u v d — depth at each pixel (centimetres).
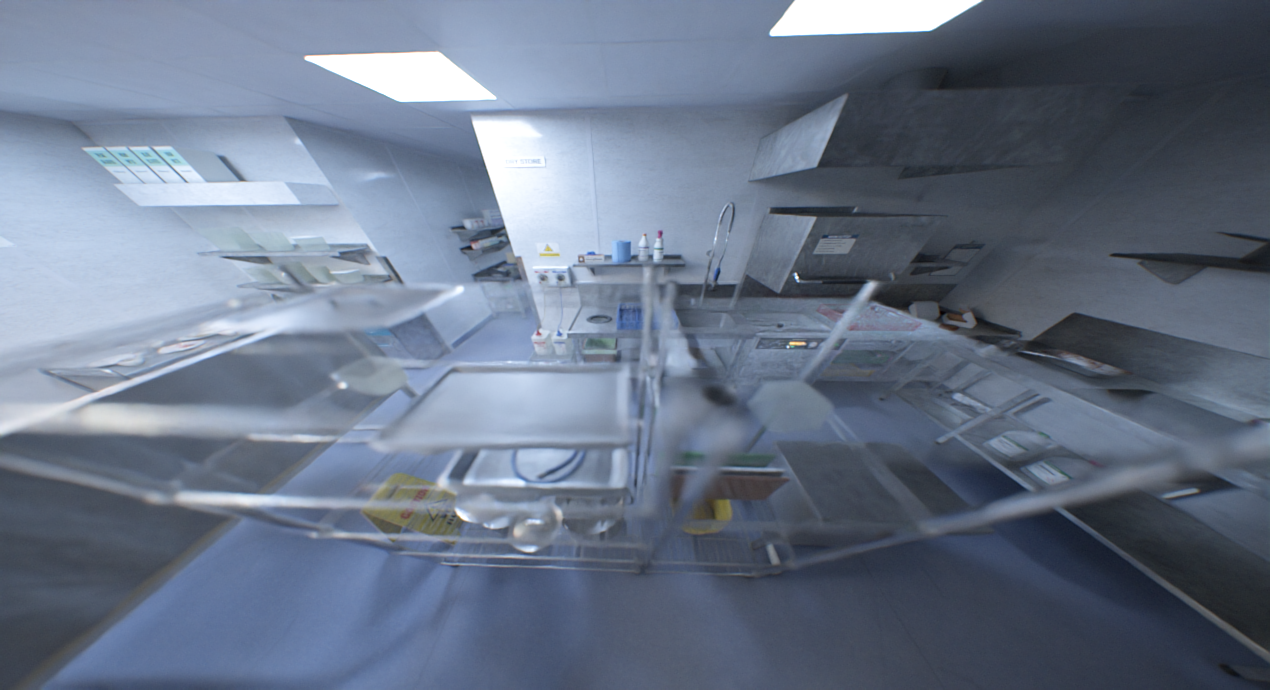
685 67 115.0
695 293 252.3
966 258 220.7
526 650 108.1
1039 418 149.4
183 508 76.4
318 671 103.7
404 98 145.0
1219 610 104.8
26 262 162.2
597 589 125.1
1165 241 145.8
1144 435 27.3
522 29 89.3
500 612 118.3
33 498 57.4
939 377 244.4
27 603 56.3
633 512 46.4
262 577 130.4
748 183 187.8
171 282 213.5
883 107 102.9
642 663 104.8
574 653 107.3
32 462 37.7
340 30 88.8
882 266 160.2
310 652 108.2
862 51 104.4
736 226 209.0
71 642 61.5
